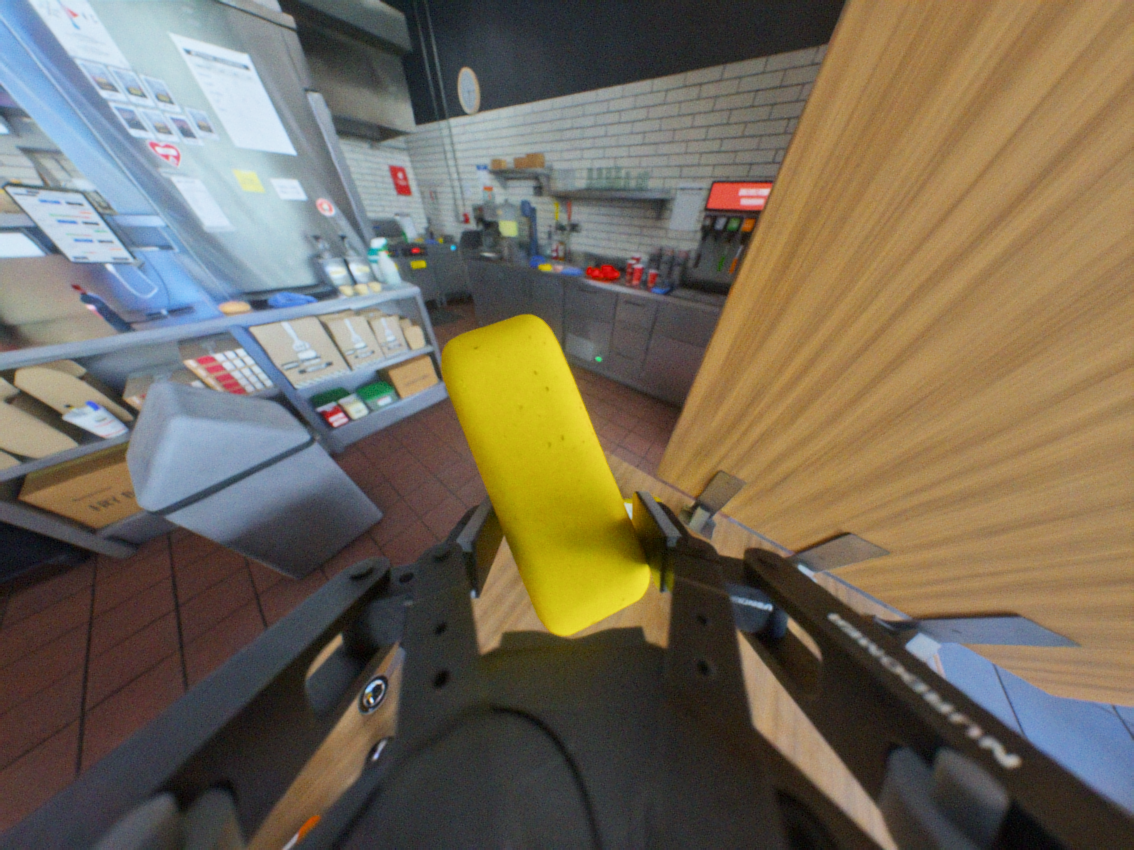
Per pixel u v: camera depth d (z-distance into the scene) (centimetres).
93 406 95.0
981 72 11.1
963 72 11.3
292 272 140.5
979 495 20.3
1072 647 23.1
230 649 92.3
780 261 18.7
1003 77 10.9
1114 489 16.0
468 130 281.9
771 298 20.4
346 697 5.6
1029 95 10.8
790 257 18.3
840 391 21.5
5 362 78.5
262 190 122.3
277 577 110.4
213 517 79.3
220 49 101.4
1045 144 11.2
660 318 190.5
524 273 248.6
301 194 132.0
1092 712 90.8
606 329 225.3
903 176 13.7
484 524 9.0
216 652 91.6
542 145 242.6
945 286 15.1
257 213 123.8
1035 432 16.5
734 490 36.7
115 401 102.5
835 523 30.1
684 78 168.1
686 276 205.5
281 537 96.8
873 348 18.6
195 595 104.1
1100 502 16.7
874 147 13.7
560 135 229.2
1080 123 10.5
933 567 26.2
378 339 159.7
